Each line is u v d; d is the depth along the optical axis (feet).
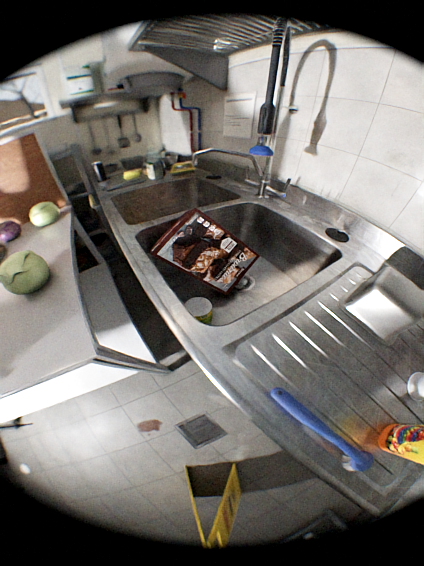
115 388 2.873
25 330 1.066
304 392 0.801
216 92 1.612
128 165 3.358
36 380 0.825
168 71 1.082
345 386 0.805
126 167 3.395
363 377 0.832
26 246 1.839
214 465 1.926
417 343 0.954
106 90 1.602
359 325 1.083
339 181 1.546
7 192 1.683
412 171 0.903
